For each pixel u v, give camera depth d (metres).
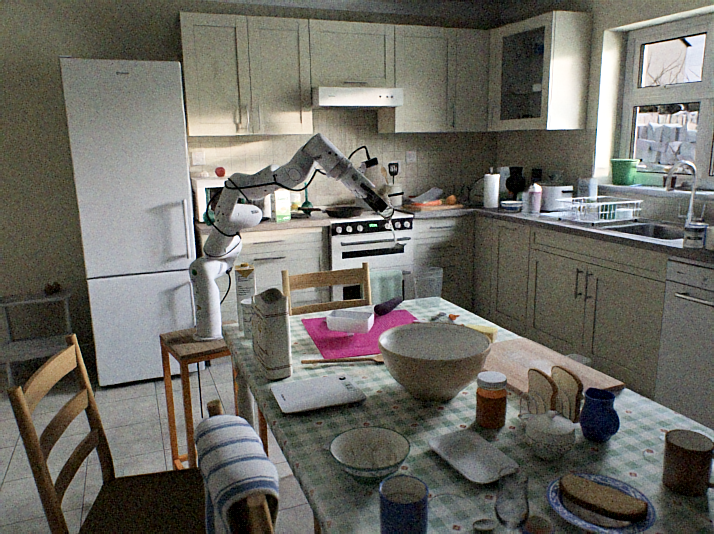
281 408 1.395
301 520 2.187
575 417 1.298
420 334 1.622
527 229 3.609
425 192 4.500
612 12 3.553
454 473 1.144
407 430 1.315
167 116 3.179
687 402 2.645
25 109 3.485
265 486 0.895
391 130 4.121
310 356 1.775
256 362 1.736
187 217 3.269
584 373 1.565
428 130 4.161
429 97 4.123
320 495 1.081
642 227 3.259
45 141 3.557
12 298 3.512
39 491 1.288
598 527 0.952
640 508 0.975
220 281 3.554
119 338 3.312
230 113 3.633
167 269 3.339
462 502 1.053
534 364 1.631
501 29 4.067
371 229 3.821
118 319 3.290
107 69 3.026
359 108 4.030
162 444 2.756
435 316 2.147
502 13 4.518
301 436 1.298
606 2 3.588
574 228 3.170
